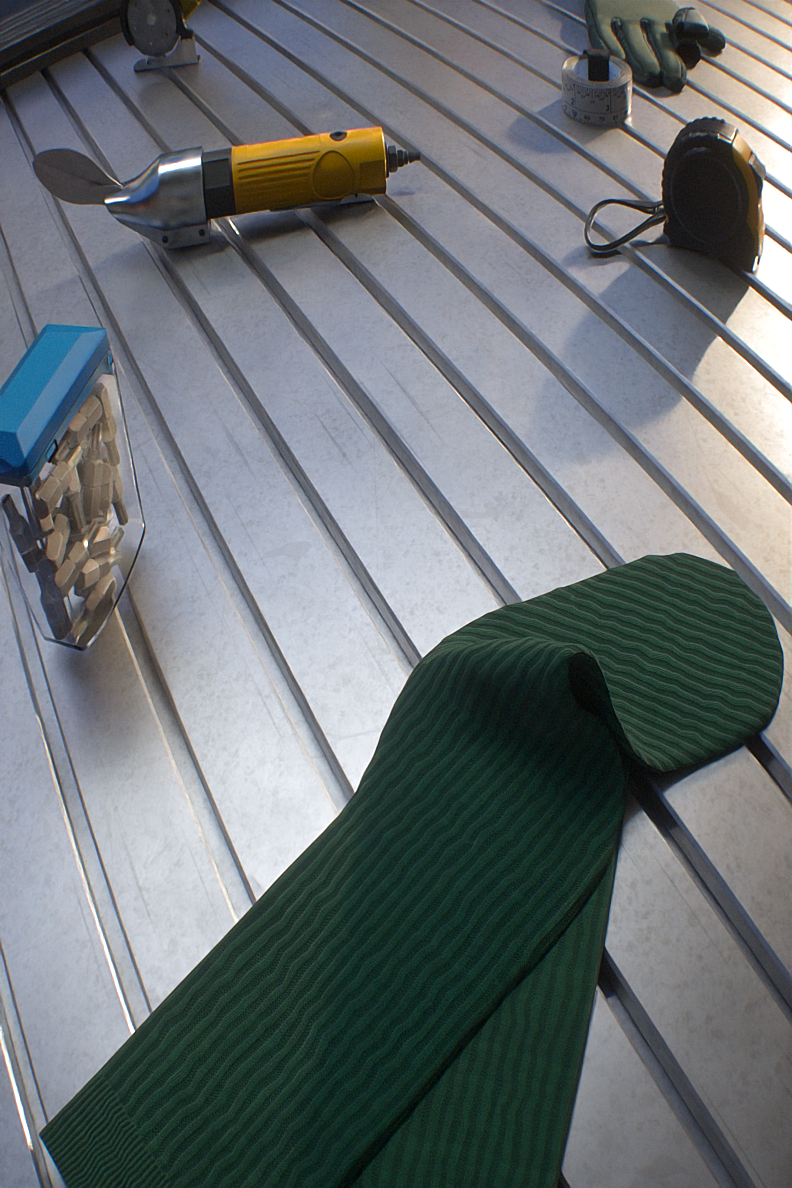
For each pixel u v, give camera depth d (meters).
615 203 0.621
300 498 0.525
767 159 0.683
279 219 0.685
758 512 0.465
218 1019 0.343
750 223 0.572
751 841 0.362
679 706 0.400
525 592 0.452
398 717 0.413
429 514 0.489
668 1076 0.325
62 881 0.388
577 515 0.482
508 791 0.383
